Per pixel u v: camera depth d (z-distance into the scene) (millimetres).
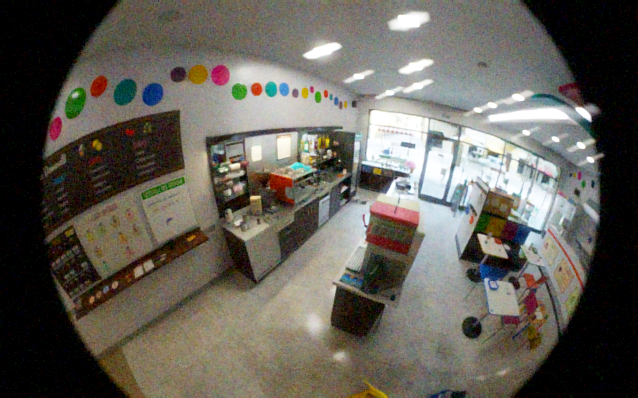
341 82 3770
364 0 688
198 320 1540
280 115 2701
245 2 654
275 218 2448
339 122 4603
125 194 980
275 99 2494
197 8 520
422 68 1858
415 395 746
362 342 1555
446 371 897
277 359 1316
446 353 1138
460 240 2972
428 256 2923
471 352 980
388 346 1457
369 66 2329
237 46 1460
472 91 1987
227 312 1790
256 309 1931
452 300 1896
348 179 4703
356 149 4915
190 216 1745
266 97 2329
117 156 816
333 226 3916
